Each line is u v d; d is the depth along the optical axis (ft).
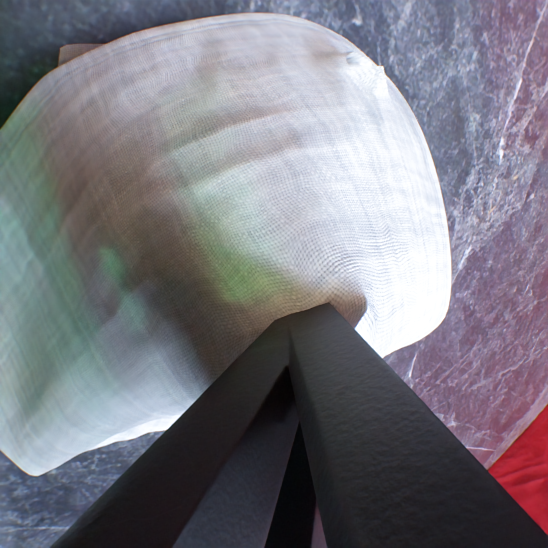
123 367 0.308
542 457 1.912
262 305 0.225
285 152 0.237
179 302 0.253
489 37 0.663
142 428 0.556
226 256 0.227
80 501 0.645
